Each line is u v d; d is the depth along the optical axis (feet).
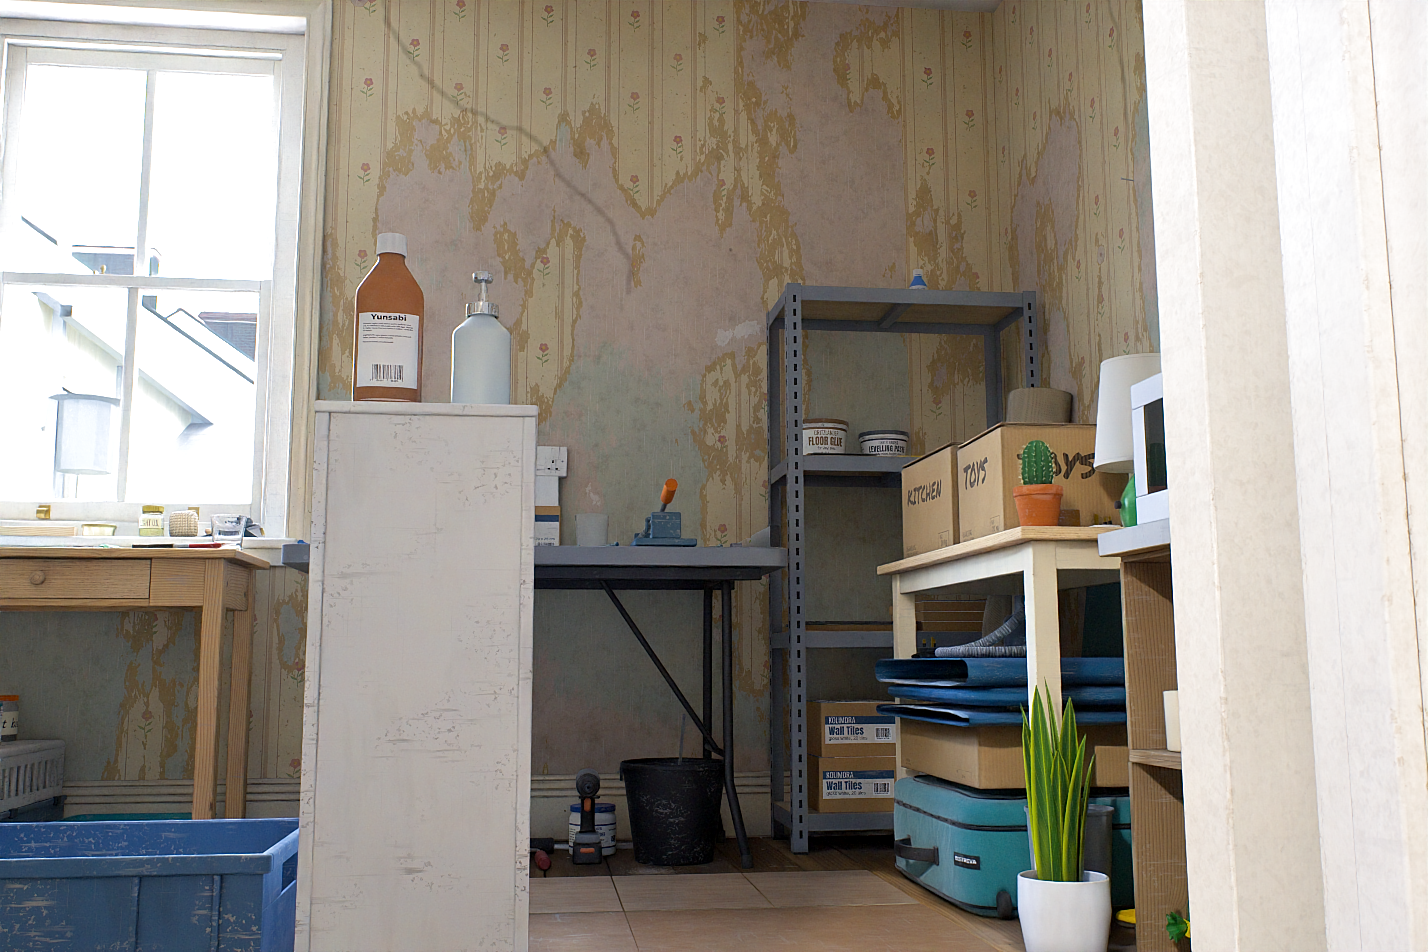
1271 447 2.128
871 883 9.819
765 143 13.511
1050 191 12.413
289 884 6.189
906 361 13.381
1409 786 1.577
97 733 11.900
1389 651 1.601
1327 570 1.794
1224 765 2.033
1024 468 8.075
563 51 13.367
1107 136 11.183
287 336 12.944
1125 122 10.842
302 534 12.308
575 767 12.402
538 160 13.174
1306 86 1.791
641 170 13.299
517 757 5.219
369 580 5.254
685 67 13.513
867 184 13.593
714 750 11.477
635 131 13.348
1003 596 11.397
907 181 13.655
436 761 5.191
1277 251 2.184
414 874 5.122
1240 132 2.197
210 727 10.638
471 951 5.110
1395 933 1.579
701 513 12.892
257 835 6.200
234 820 6.208
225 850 6.173
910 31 13.894
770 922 8.353
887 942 7.747
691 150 13.397
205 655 10.710
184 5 12.895
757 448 13.055
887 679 10.530
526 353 12.888
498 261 12.979
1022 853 8.518
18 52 13.235
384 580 5.262
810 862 10.926
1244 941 1.995
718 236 13.307
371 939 5.069
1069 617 11.817
